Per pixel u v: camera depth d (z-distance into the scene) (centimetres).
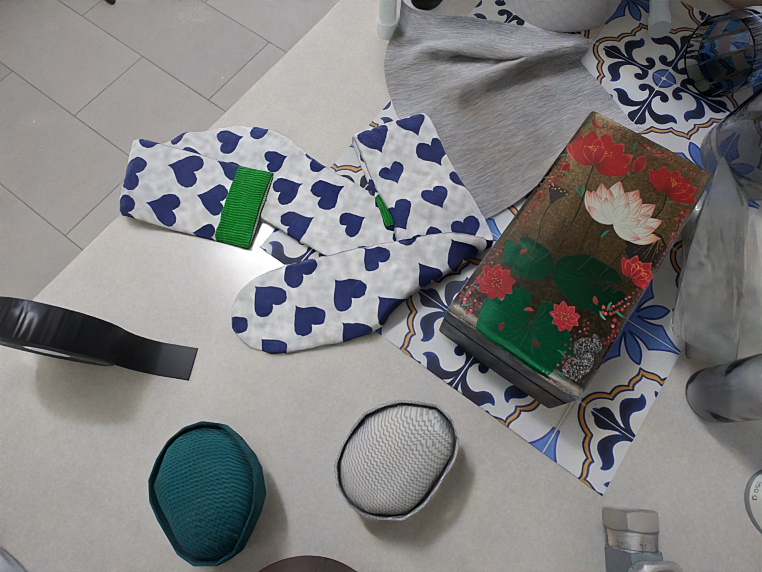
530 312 32.1
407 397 36.5
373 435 30.7
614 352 37.4
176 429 35.7
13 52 165.0
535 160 43.0
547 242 33.8
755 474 34.5
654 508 33.9
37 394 36.6
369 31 48.4
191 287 39.4
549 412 35.9
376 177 41.1
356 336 37.2
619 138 36.7
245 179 41.4
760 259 40.2
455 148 43.4
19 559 32.9
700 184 35.2
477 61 46.7
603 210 34.6
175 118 155.9
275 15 170.4
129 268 39.9
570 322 31.8
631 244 33.6
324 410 36.1
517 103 45.0
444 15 48.9
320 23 48.7
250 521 29.7
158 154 41.3
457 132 44.0
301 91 45.9
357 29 48.5
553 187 35.3
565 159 36.1
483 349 34.1
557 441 35.2
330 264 38.7
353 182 42.0
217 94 159.1
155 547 33.1
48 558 32.9
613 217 34.3
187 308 38.8
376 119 44.6
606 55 47.1
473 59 46.8
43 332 30.0
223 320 38.5
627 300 32.2
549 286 32.7
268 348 37.2
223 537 29.1
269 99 45.6
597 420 35.7
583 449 35.0
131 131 154.3
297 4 172.2
